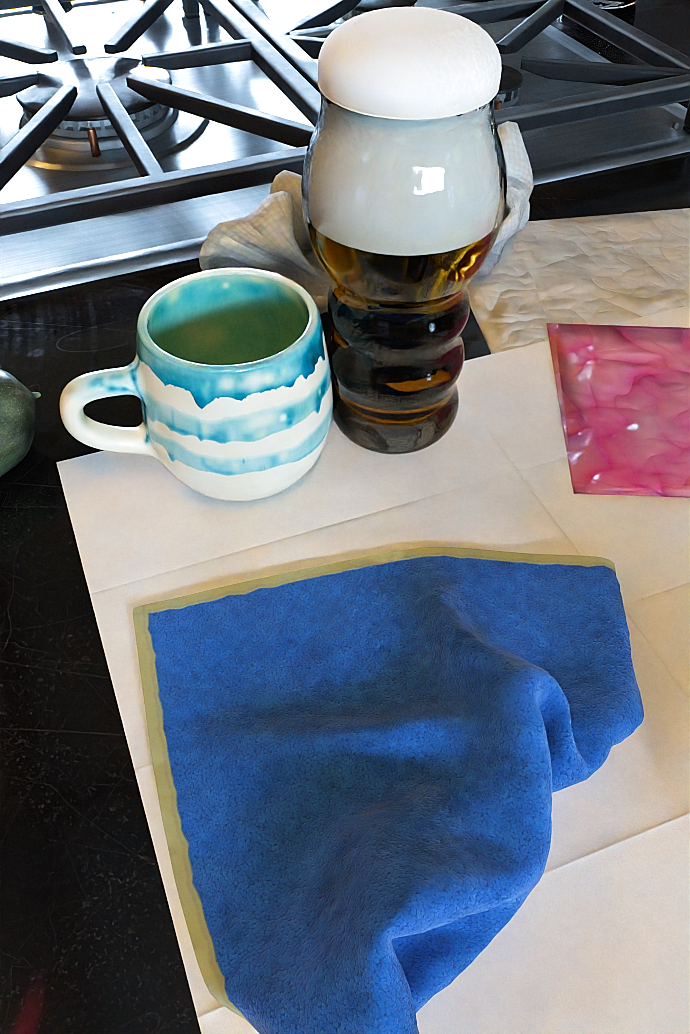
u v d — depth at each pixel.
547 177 0.676
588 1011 0.292
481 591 0.407
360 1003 0.262
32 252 0.603
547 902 0.315
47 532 0.436
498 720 0.333
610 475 0.458
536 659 0.382
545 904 0.315
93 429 0.417
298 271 0.528
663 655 0.386
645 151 0.700
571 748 0.337
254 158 0.600
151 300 0.409
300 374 0.391
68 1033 0.288
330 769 0.343
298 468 0.423
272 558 0.423
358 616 0.398
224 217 0.634
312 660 0.382
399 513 0.443
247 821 0.331
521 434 0.483
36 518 0.442
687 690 0.374
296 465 0.420
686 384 0.509
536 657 0.383
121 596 0.408
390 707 0.365
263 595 0.406
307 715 0.362
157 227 0.625
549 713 0.346
